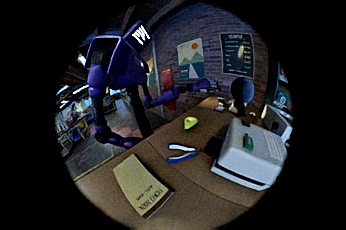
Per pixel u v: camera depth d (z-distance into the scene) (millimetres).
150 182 125
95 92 188
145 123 725
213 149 174
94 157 853
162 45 1047
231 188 82
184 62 991
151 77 1857
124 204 59
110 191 76
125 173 137
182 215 54
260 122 258
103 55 119
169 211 65
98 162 787
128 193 87
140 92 2990
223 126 307
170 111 1931
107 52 127
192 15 322
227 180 107
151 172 162
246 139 82
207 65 780
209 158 184
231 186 87
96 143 1266
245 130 108
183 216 51
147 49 1388
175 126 354
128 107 3942
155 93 2079
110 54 144
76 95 2148
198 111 478
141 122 704
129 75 325
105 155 999
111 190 81
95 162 755
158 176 151
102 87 214
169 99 675
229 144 96
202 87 538
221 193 82
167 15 456
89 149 1002
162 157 209
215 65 703
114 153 1099
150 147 248
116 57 161
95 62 119
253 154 58
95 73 141
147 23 604
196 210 61
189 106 1394
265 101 349
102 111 278
